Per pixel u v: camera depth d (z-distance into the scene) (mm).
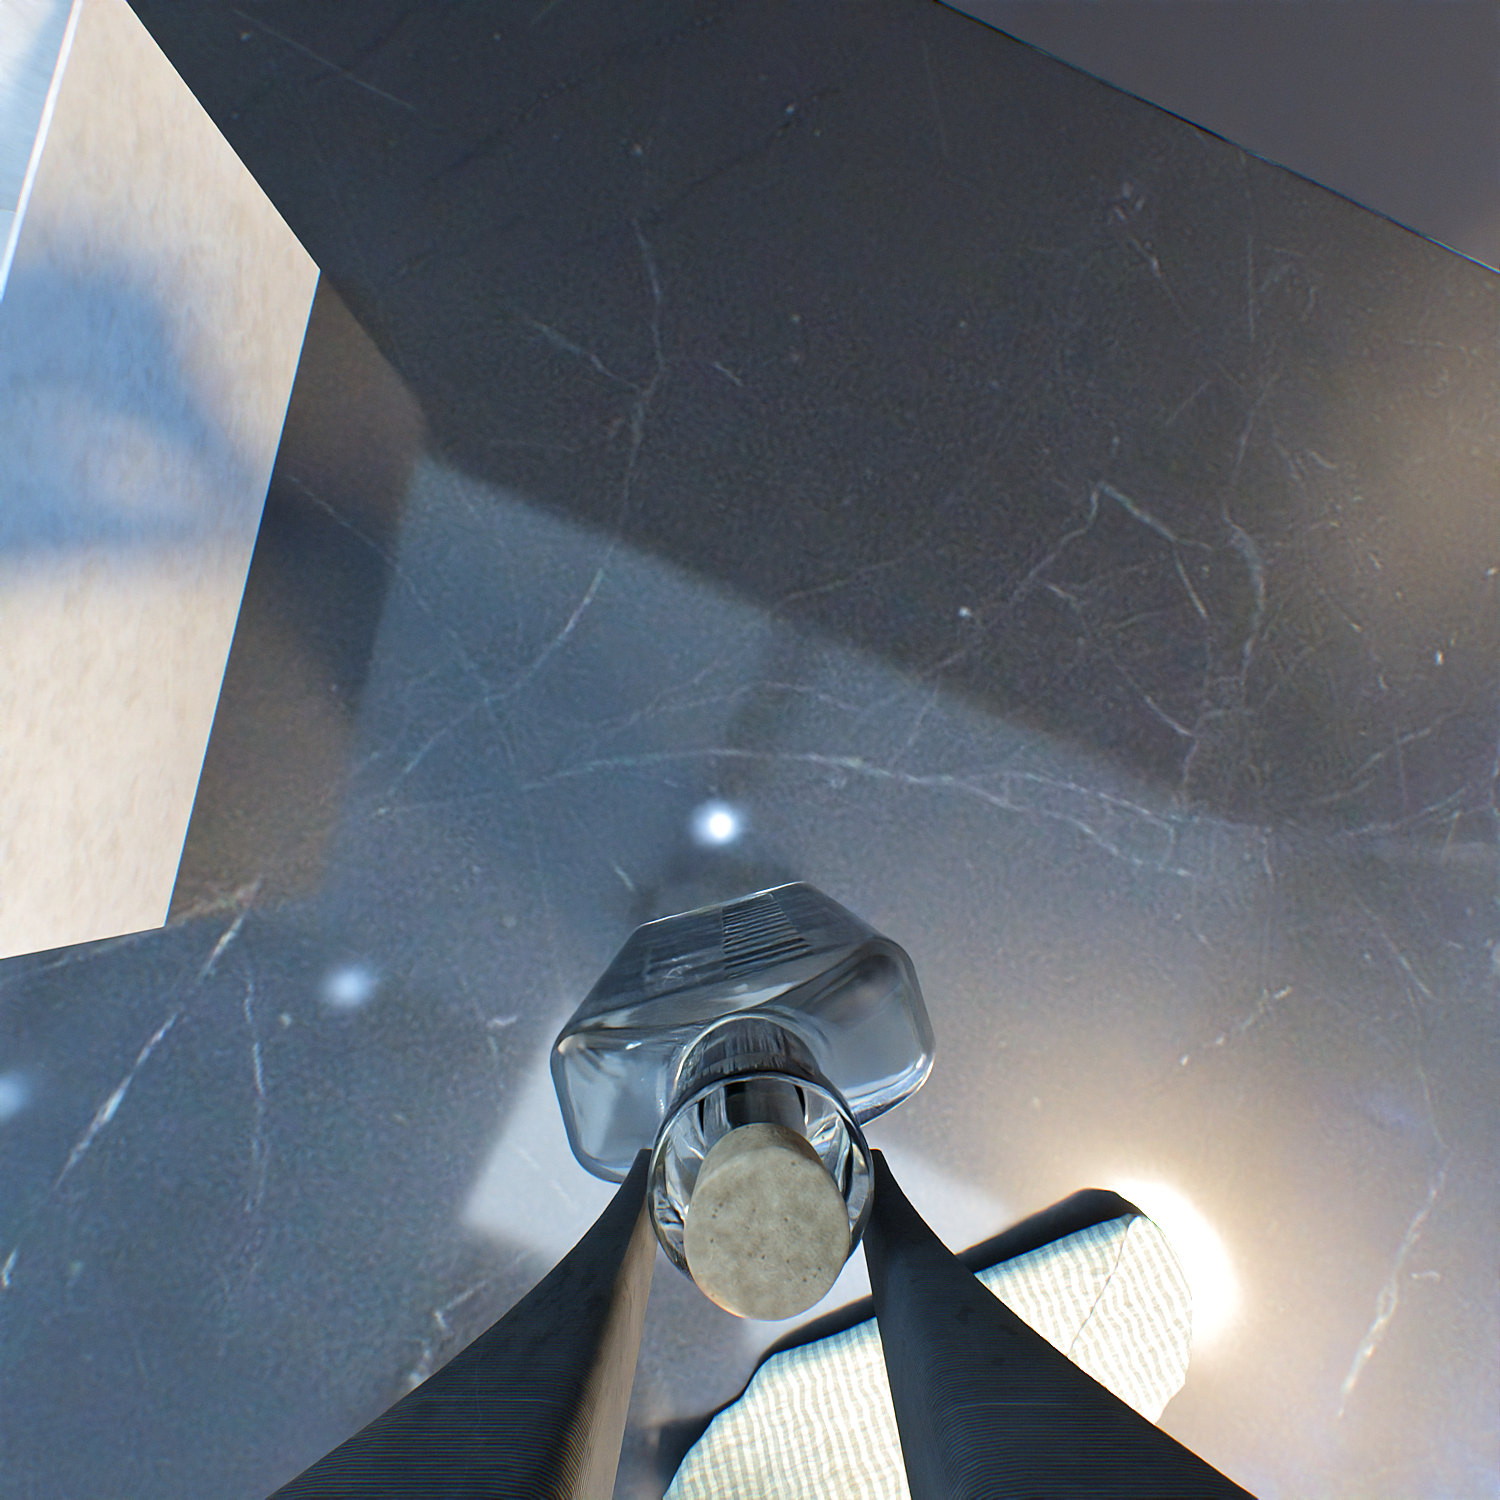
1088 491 309
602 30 312
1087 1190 290
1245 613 309
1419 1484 289
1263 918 301
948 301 312
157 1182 272
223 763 284
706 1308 280
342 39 305
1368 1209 295
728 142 311
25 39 215
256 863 282
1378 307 322
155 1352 269
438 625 291
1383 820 307
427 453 296
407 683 289
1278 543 312
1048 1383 68
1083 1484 58
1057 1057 293
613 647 294
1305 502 314
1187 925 299
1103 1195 290
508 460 297
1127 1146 292
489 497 296
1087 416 312
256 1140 275
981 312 312
